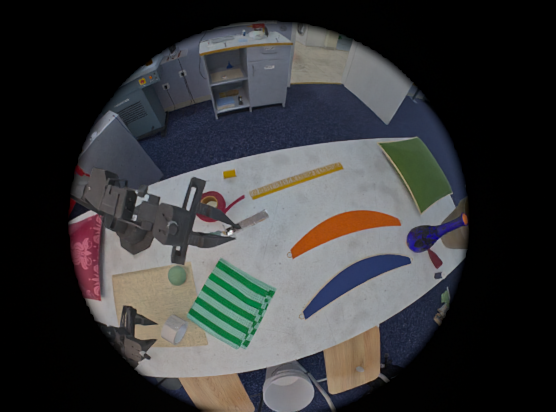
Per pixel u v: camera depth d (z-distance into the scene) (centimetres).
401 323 118.0
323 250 61.9
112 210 21.7
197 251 61.0
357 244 62.8
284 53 126.9
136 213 56.4
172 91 172.0
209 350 49.6
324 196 69.0
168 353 47.9
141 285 55.7
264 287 56.4
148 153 172.7
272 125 184.9
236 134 179.6
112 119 82.5
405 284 57.3
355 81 199.5
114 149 97.6
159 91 163.8
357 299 56.1
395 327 117.2
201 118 189.9
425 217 67.2
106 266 57.1
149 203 23.4
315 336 52.0
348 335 51.8
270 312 54.8
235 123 185.7
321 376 105.8
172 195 68.2
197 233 31.6
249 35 120.5
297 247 61.6
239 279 57.5
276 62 135.7
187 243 29.1
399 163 68.0
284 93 175.6
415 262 60.2
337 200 68.5
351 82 207.2
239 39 113.5
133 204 24.7
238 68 159.8
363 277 58.2
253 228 64.2
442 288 126.1
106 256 58.5
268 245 62.3
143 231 59.6
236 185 69.8
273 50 122.1
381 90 170.6
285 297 56.6
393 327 117.4
